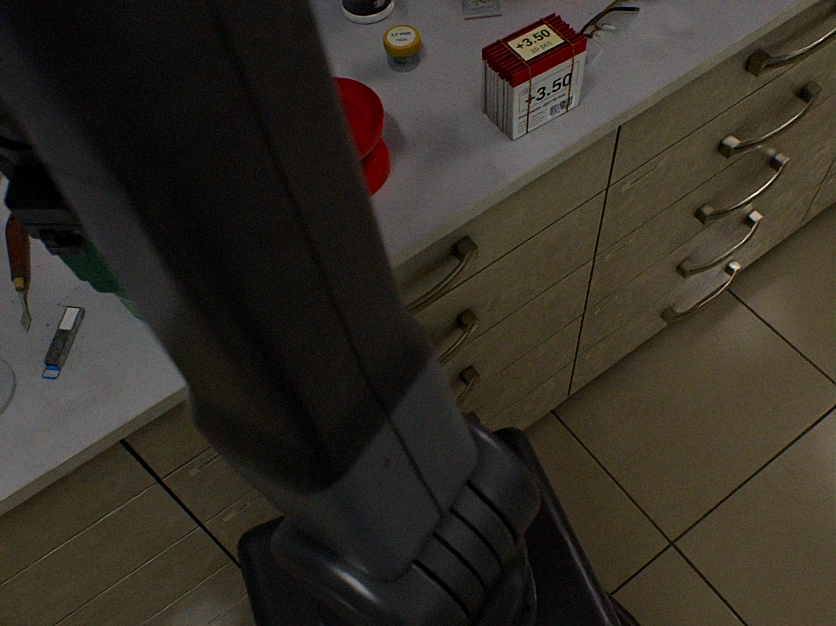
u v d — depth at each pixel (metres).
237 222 0.230
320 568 0.416
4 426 0.691
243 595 1.180
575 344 1.311
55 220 0.561
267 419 0.305
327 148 0.252
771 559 1.412
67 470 0.683
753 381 1.589
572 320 1.230
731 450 1.518
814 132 1.314
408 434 0.369
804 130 1.280
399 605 0.411
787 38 1.017
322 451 0.324
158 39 0.185
